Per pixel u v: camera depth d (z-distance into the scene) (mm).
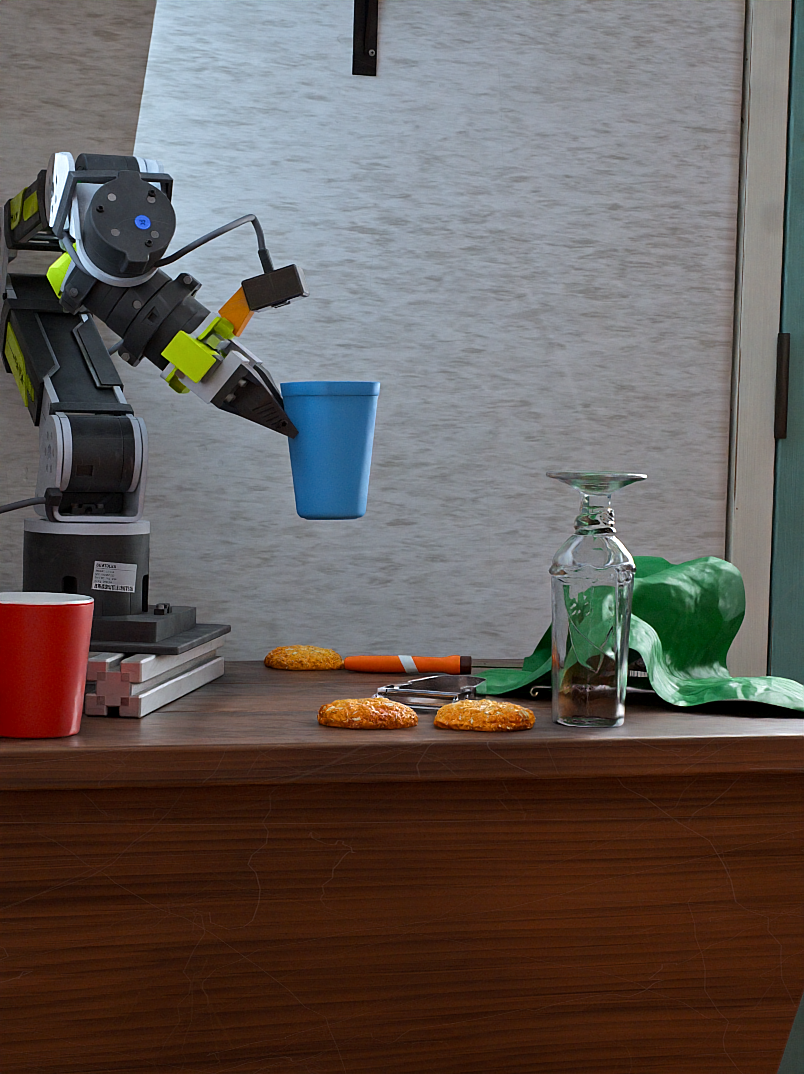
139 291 1813
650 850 1783
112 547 1858
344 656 2275
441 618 2302
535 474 2323
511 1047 1790
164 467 2211
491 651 2320
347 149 2246
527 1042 1793
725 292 2374
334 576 2267
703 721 1832
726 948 1824
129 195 1773
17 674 1633
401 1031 1759
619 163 2331
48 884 1649
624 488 2352
